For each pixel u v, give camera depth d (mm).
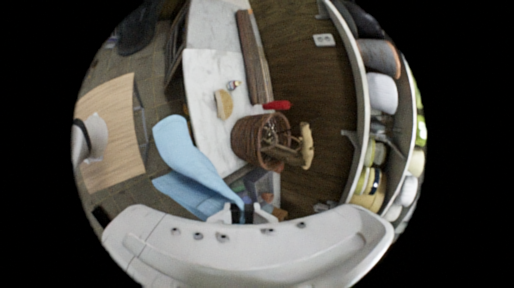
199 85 456
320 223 58
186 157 142
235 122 630
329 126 623
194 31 348
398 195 132
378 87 171
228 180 586
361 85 252
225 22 441
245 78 632
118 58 366
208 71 469
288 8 374
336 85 496
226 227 63
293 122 799
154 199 1035
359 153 350
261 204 723
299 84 662
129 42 323
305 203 936
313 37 432
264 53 721
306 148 447
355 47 167
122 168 255
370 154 272
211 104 517
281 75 720
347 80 430
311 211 907
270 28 574
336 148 628
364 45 128
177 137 169
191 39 358
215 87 514
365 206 334
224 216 90
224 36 474
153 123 1003
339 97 512
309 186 861
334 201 713
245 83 638
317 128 688
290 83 702
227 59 524
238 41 548
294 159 512
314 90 610
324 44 392
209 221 77
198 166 135
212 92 509
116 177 227
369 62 164
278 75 735
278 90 785
